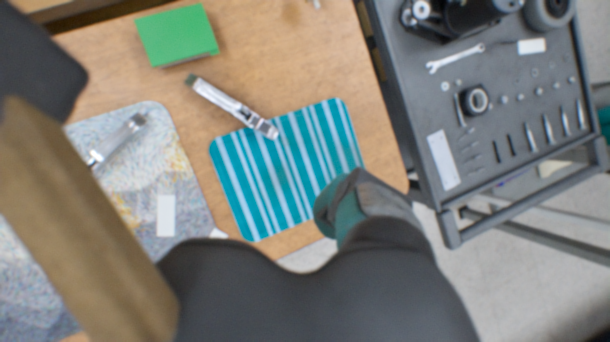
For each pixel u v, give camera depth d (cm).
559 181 73.5
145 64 49.3
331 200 13.3
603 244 182.3
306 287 6.6
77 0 48.3
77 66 5.3
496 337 170.0
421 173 66.2
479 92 65.2
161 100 50.4
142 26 45.5
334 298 6.2
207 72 51.6
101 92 48.3
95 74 47.9
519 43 68.1
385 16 60.5
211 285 5.9
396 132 94.7
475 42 65.7
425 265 6.6
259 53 53.3
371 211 8.9
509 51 67.9
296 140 55.9
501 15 49.4
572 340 183.8
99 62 47.8
